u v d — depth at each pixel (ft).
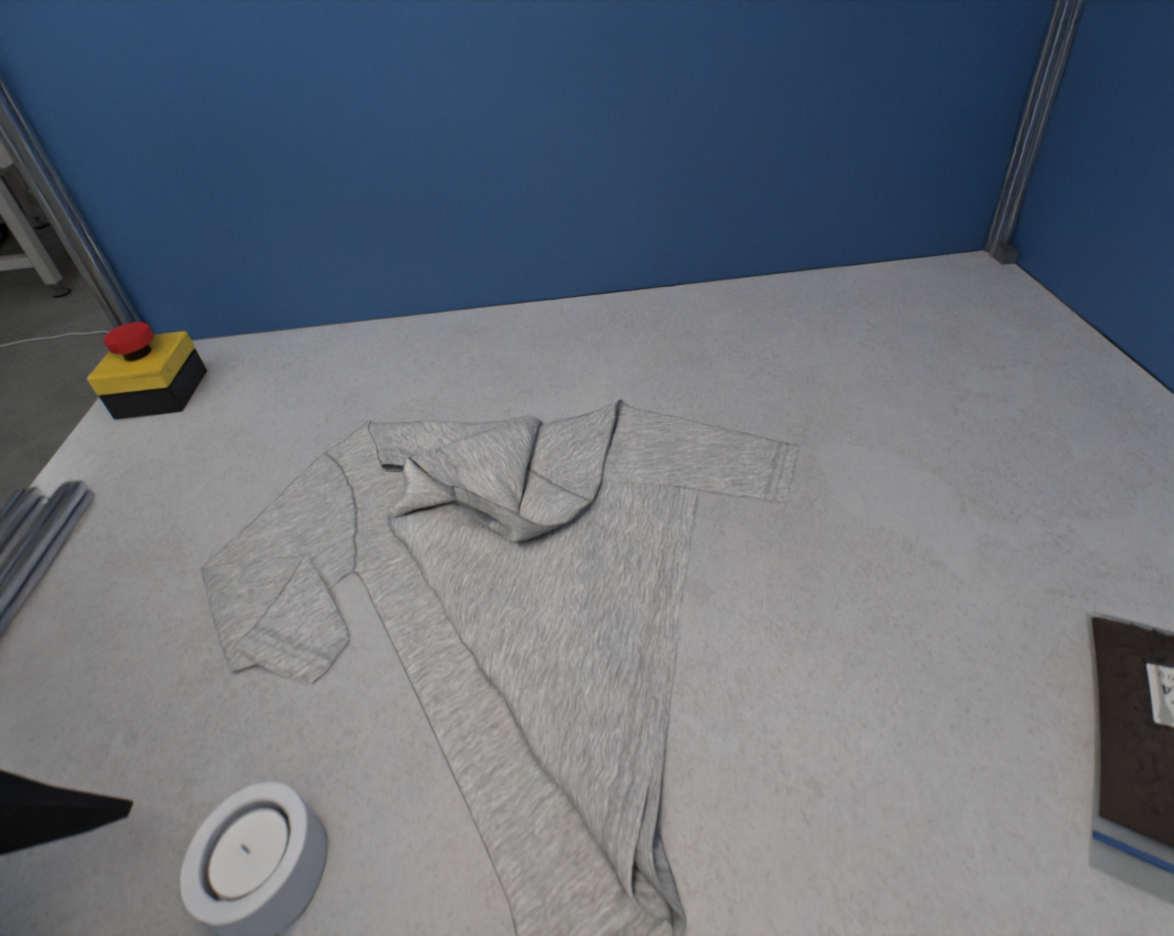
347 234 2.410
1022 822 1.181
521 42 2.113
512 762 1.302
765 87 2.278
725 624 1.511
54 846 1.242
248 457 2.043
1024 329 2.310
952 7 2.199
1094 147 2.206
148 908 1.158
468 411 2.149
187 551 1.770
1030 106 2.397
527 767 1.293
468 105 2.203
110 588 1.692
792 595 1.559
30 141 2.095
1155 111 1.969
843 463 1.874
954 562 1.602
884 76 2.302
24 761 1.367
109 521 1.871
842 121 2.377
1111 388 2.048
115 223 2.295
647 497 1.810
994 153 2.513
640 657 1.444
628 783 1.213
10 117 2.015
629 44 2.152
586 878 1.148
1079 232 2.311
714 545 1.682
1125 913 1.075
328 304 2.562
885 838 1.174
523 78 2.175
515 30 2.091
